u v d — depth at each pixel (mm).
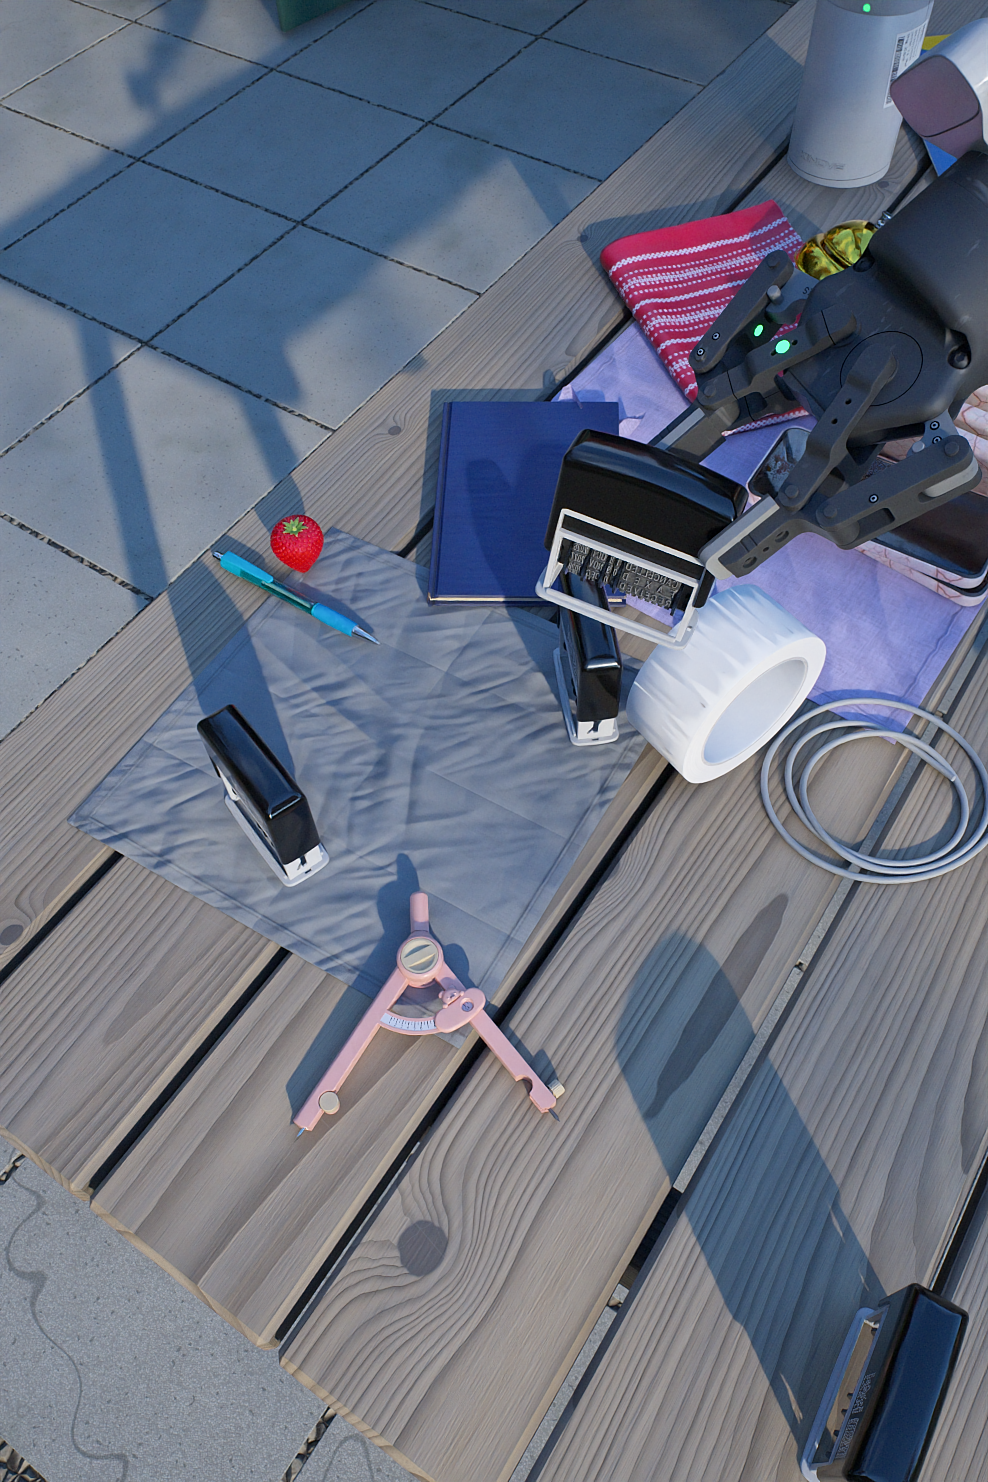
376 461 828
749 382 468
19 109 2593
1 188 2414
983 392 738
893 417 434
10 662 1700
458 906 628
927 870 631
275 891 636
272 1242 535
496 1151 555
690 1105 566
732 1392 496
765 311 484
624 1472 481
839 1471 423
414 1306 518
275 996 602
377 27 2770
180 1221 541
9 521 1865
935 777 668
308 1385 504
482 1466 483
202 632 742
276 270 2228
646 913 624
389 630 738
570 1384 1161
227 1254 532
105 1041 591
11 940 624
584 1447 486
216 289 2202
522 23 2766
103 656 733
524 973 614
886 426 438
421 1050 584
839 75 935
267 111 2564
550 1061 579
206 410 2004
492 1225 537
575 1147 556
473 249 2252
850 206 992
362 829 656
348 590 758
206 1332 1195
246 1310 519
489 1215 539
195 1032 592
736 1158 551
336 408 1999
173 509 1870
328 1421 1148
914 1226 532
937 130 436
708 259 934
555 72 2630
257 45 2733
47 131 2538
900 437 445
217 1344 1189
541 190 2362
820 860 635
